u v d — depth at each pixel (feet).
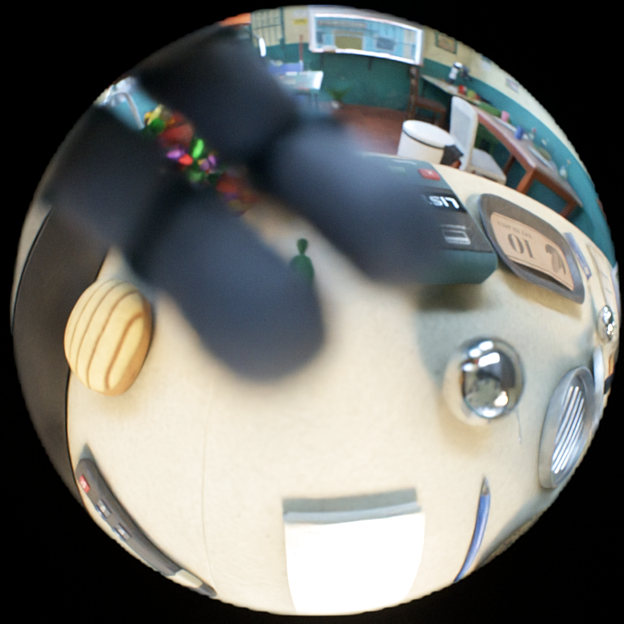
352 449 0.378
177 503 0.316
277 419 0.404
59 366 0.365
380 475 0.354
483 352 0.291
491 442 0.356
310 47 5.061
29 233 0.186
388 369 0.438
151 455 0.359
